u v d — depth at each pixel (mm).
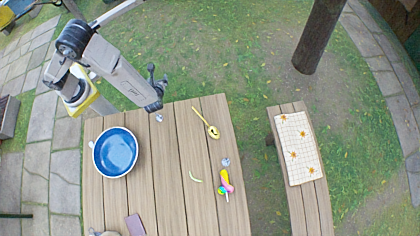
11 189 1824
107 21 645
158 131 907
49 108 2142
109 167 871
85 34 375
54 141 1928
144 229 740
